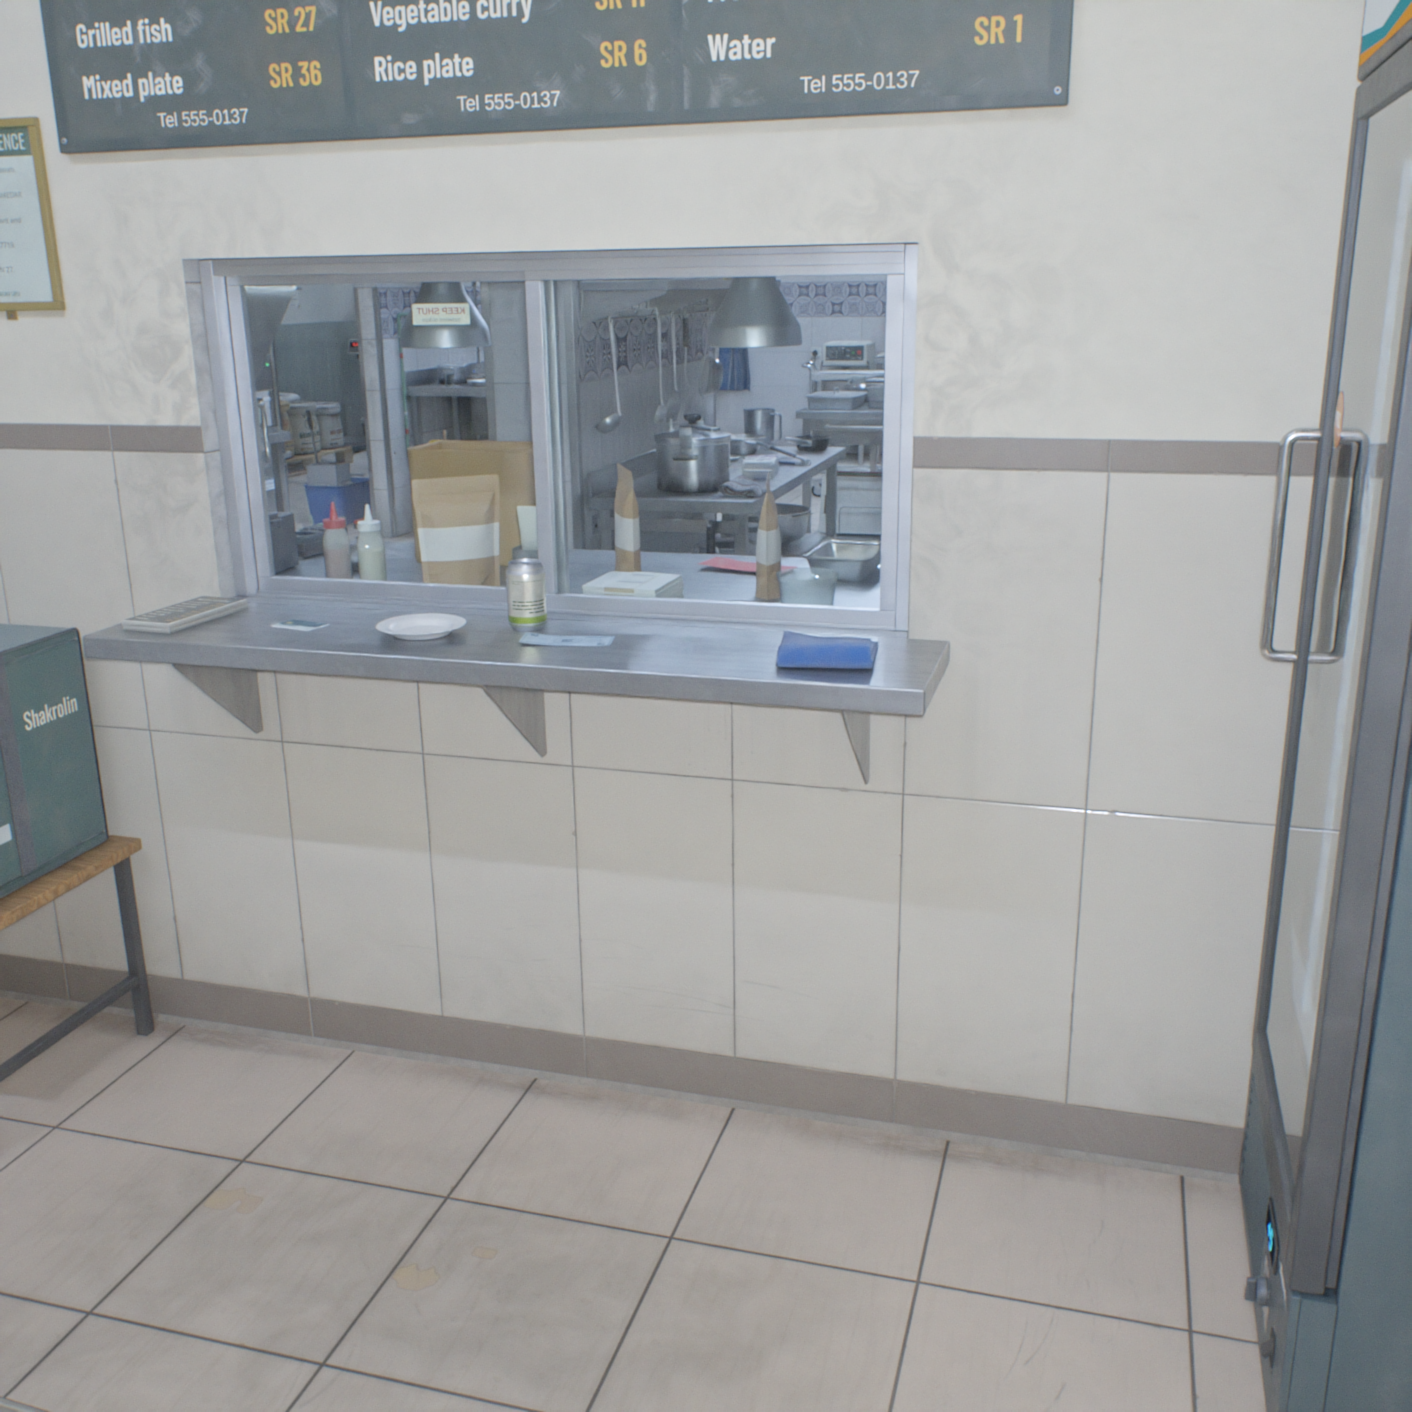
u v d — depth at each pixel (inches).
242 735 107.51
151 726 109.71
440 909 106.83
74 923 117.68
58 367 102.99
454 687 101.10
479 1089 106.75
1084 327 82.43
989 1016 96.45
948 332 84.66
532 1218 91.85
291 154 93.30
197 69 92.52
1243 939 89.94
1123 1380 77.59
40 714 103.04
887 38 80.24
